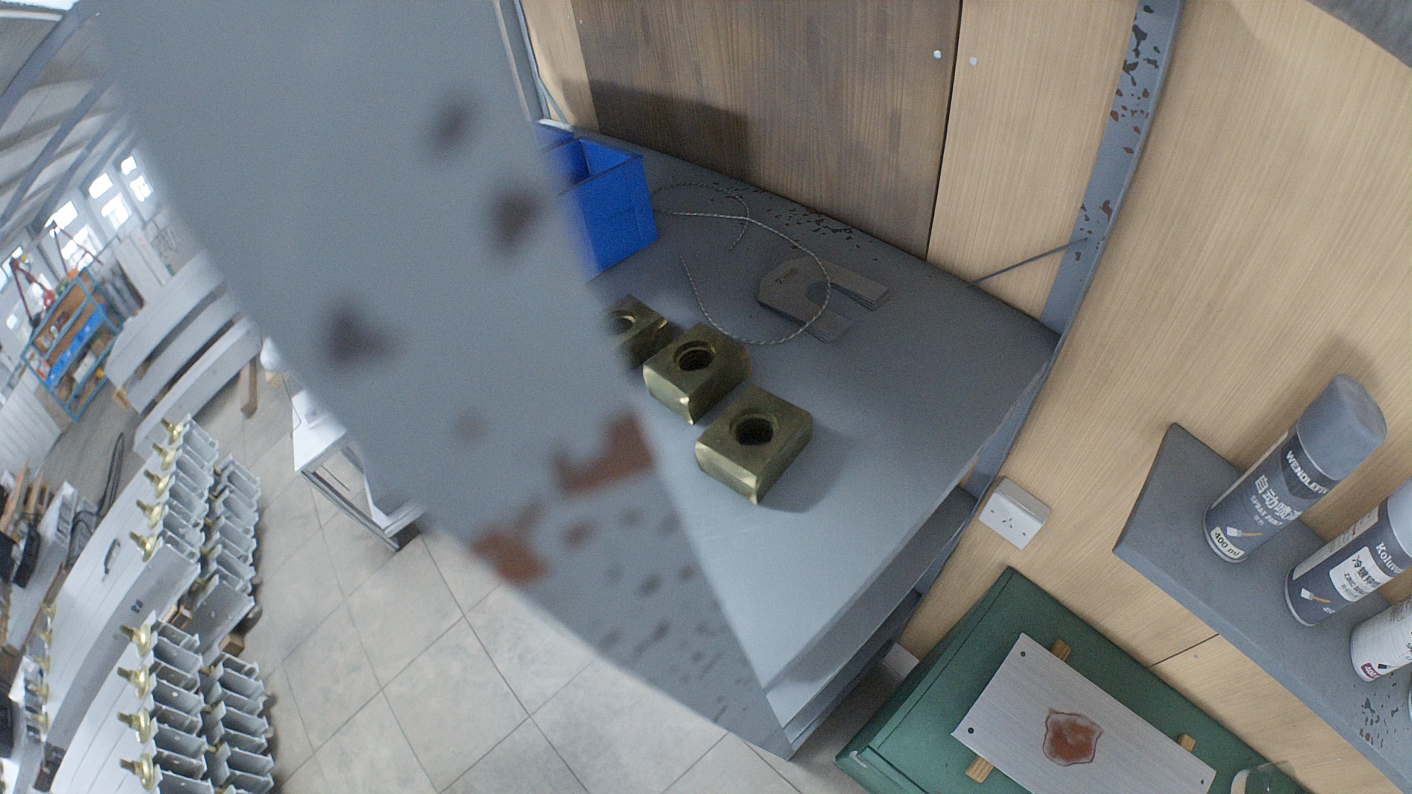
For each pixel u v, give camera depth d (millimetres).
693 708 214
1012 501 709
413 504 57
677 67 646
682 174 749
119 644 925
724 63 587
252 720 1216
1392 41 72
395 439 50
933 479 418
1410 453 248
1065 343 522
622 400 78
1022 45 343
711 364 448
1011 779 651
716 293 564
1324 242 249
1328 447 246
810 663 672
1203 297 369
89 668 744
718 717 266
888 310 538
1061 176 406
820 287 564
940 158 488
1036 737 657
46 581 1101
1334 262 249
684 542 119
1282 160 242
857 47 454
